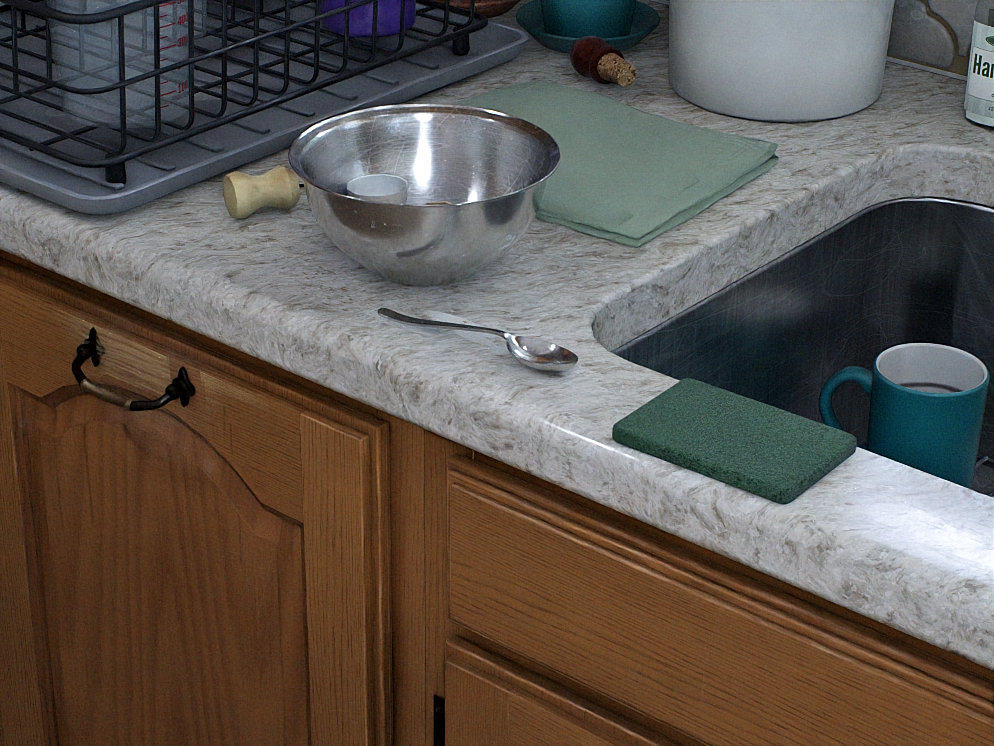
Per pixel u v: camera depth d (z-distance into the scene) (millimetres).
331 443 1314
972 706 1069
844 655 1109
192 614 1481
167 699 1539
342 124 1359
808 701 1134
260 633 1437
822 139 1541
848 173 1494
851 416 1616
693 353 1405
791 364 1515
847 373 1518
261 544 1401
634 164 1469
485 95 1589
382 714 1392
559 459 1169
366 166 1375
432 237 1257
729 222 1408
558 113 1539
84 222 1396
